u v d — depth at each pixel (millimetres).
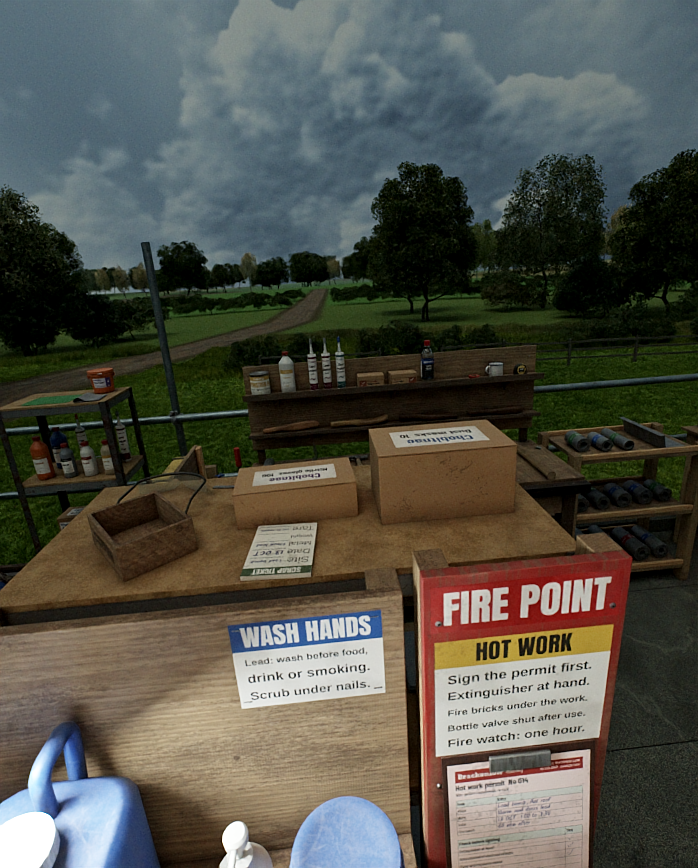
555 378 19127
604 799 1737
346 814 586
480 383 2707
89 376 2544
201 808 692
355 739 674
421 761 705
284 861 714
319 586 694
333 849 551
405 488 801
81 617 680
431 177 49551
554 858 699
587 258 39601
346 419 2842
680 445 2708
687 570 2868
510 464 802
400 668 641
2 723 619
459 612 589
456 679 621
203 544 793
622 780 1797
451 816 675
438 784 678
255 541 777
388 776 701
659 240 38753
